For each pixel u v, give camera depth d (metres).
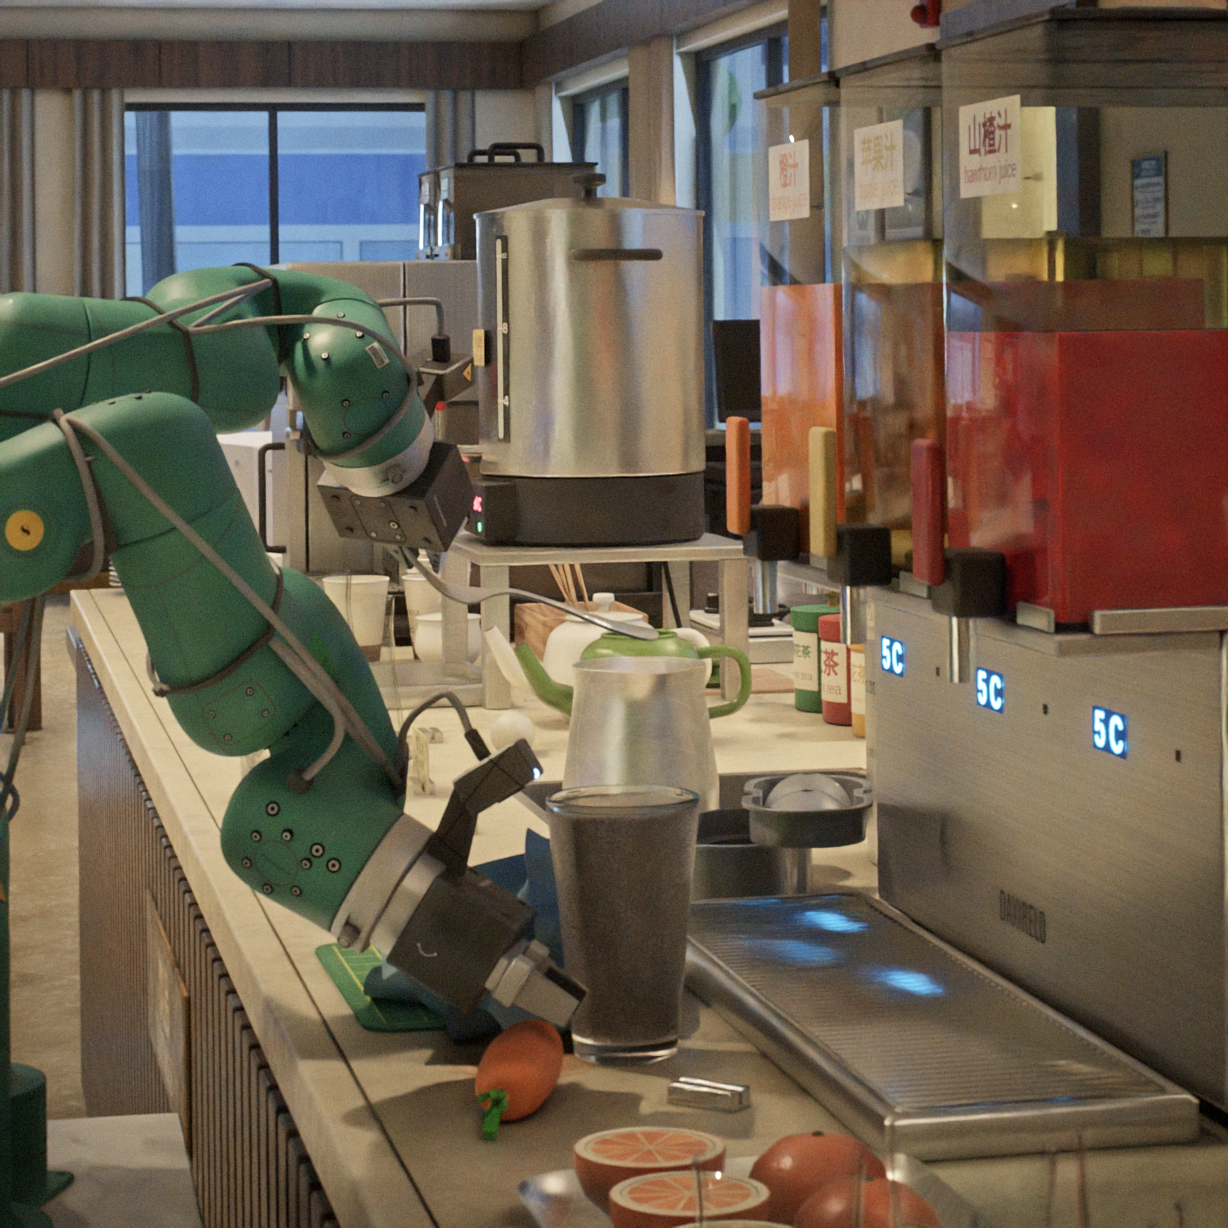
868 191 1.912
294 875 1.700
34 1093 1.943
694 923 2.086
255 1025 2.046
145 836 3.280
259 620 1.687
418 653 3.795
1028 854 1.893
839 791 2.283
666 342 3.501
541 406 3.481
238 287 2.067
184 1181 2.003
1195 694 1.638
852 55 10.484
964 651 1.676
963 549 1.687
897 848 2.155
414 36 15.839
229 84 15.532
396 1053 1.828
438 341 2.174
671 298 3.507
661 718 2.348
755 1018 1.826
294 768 1.719
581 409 3.469
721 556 3.463
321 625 1.733
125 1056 3.688
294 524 4.566
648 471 3.484
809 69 10.749
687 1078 1.713
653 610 4.148
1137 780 1.719
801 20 10.840
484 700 3.421
